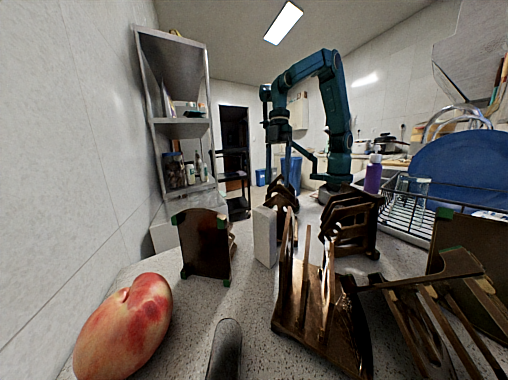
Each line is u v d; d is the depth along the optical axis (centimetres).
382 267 22.8
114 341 11.1
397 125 199.3
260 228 25.2
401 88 188.8
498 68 69.1
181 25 166.2
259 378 12.7
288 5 150.4
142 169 50.1
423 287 10.3
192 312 19.0
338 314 15.7
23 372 10.9
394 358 12.8
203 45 69.6
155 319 13.5
